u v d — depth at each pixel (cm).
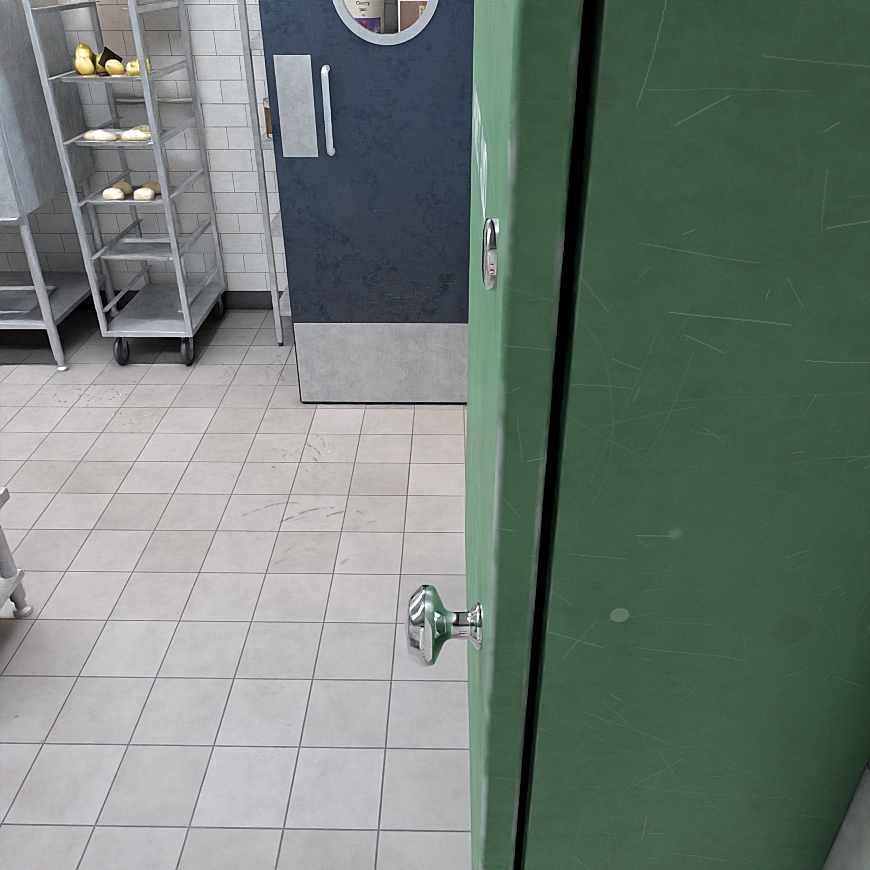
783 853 34.0
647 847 34.0
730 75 18.4
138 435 303.7
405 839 164.3
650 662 28.2
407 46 255.4
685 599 26.7
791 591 26.4
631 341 21.9
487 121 30.9
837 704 29.2
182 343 348.5
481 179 36.8
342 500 266.8
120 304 411.7
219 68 353.4
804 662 28.1
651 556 25.8
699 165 19.4
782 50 18.1
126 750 183.0
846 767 31.0
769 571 26.0
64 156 307.1
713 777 31.5
